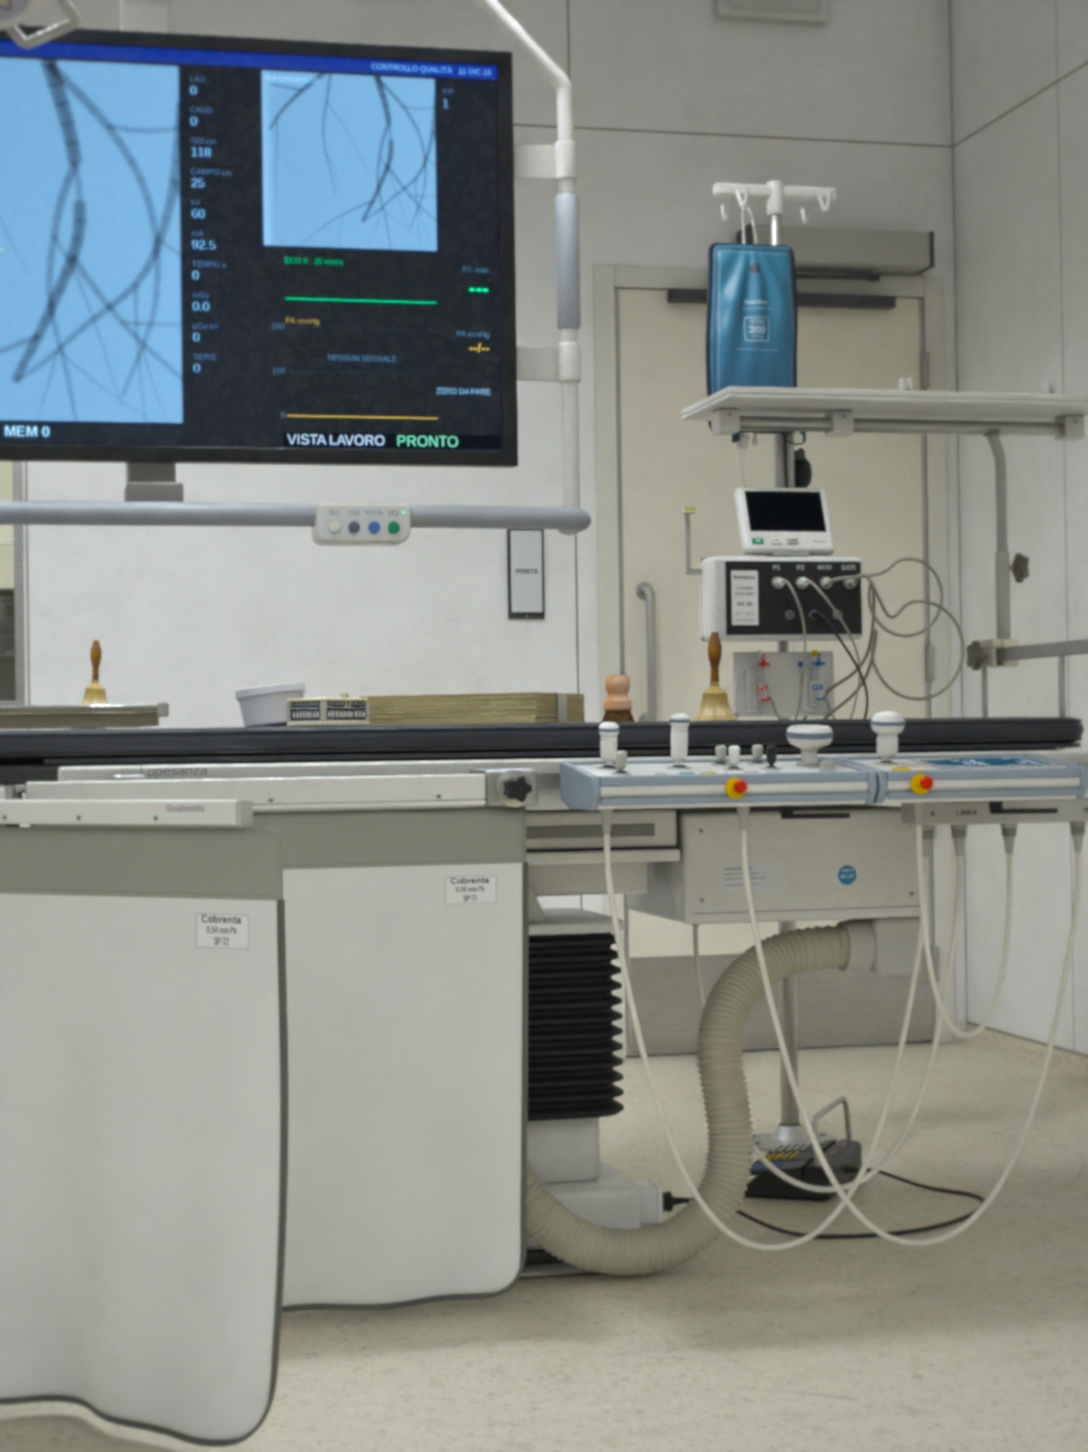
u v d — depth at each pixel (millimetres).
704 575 4696
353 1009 3401
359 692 5983
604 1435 2809
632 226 6165
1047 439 5835
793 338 4707
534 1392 3000
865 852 3859
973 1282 3564
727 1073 3696
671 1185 4380
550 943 3760
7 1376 2913
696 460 6203
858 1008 6296
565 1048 3771
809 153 6283
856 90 6317
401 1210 3404
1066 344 5724
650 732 3666
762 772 3476
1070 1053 5748
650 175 6177
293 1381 3067
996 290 6119
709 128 6217
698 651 6200
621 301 6158
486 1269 3445
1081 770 3553
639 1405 2934
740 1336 3265
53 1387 2927
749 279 4680
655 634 6109
